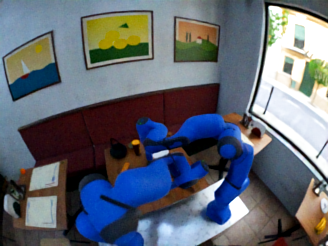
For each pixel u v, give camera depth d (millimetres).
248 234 965
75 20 847
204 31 1450
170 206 876
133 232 239
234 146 455
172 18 1226
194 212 824
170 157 540
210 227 711
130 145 1173
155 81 1626
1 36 369
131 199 283
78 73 1182
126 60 1333
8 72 682
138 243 405
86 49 1080
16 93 867
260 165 1590
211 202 812
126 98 1509
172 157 551
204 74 1859
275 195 1291
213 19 1378
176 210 847
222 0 1212
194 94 1896
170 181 397
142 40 1270
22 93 919
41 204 629
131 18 1076
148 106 1691
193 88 1820
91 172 1378
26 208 538
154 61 1472
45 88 1068
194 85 1870
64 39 908
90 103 1426
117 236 209
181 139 587
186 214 816
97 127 1537
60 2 631
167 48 1435
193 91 1864
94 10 872
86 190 283
